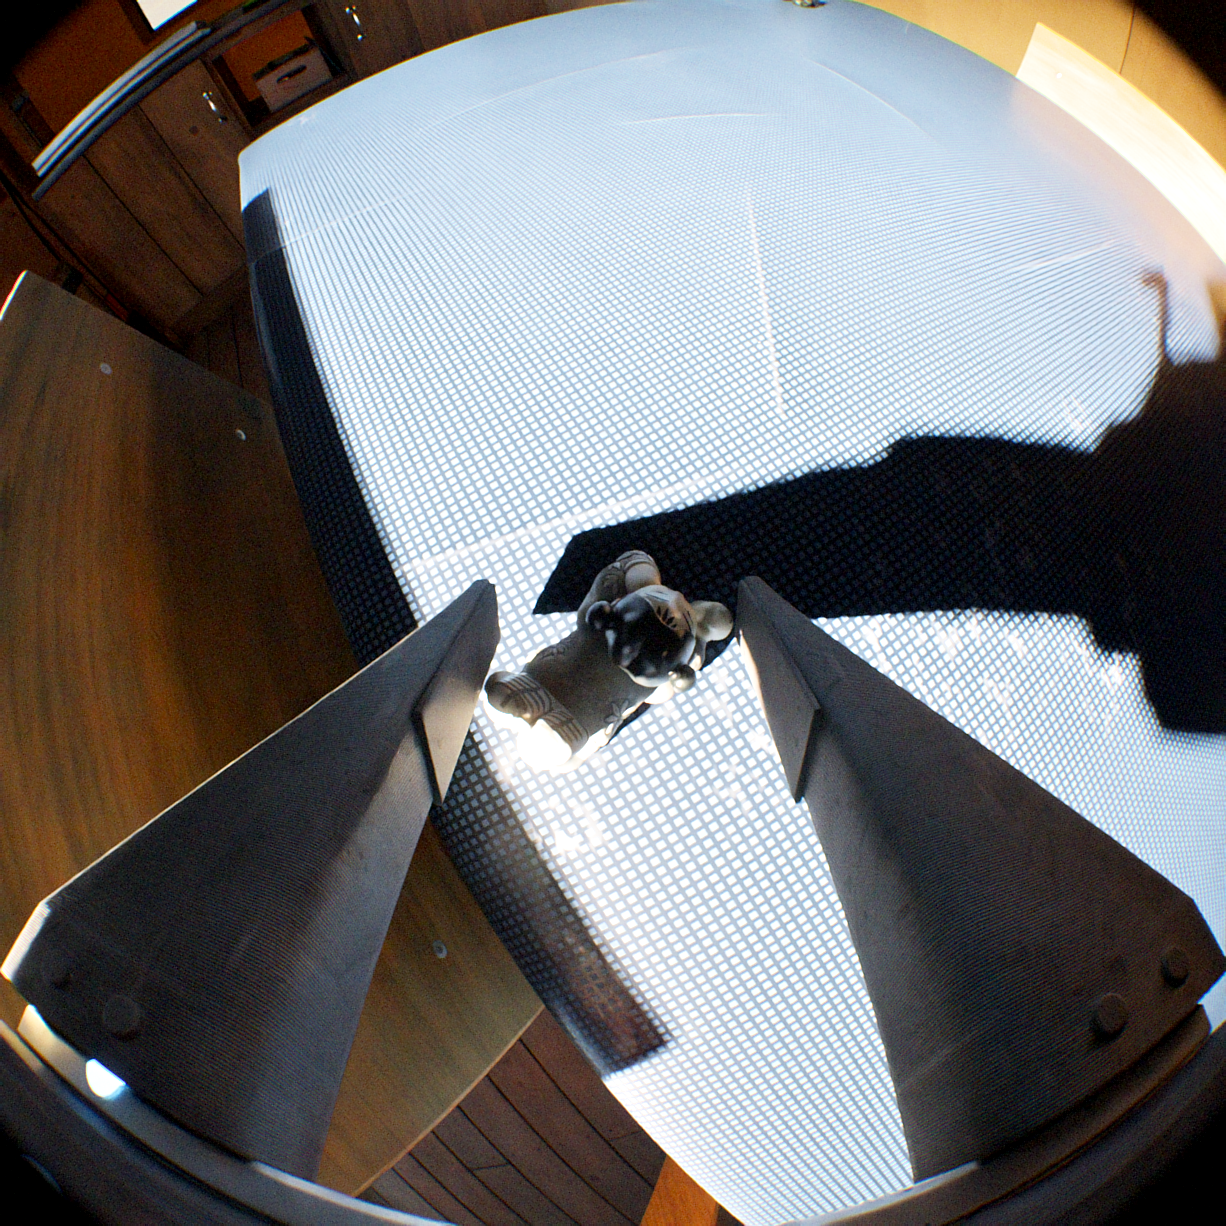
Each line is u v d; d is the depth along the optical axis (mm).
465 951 191
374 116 233
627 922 111
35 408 112
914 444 135
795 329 148
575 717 109
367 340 163
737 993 104
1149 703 106
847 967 103
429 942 178
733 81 201
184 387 219
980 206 161
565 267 164
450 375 155
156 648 143
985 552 125
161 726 130
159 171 731
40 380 116
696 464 139
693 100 195
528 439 146
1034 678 115
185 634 159
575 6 903
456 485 143
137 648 135
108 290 1261
